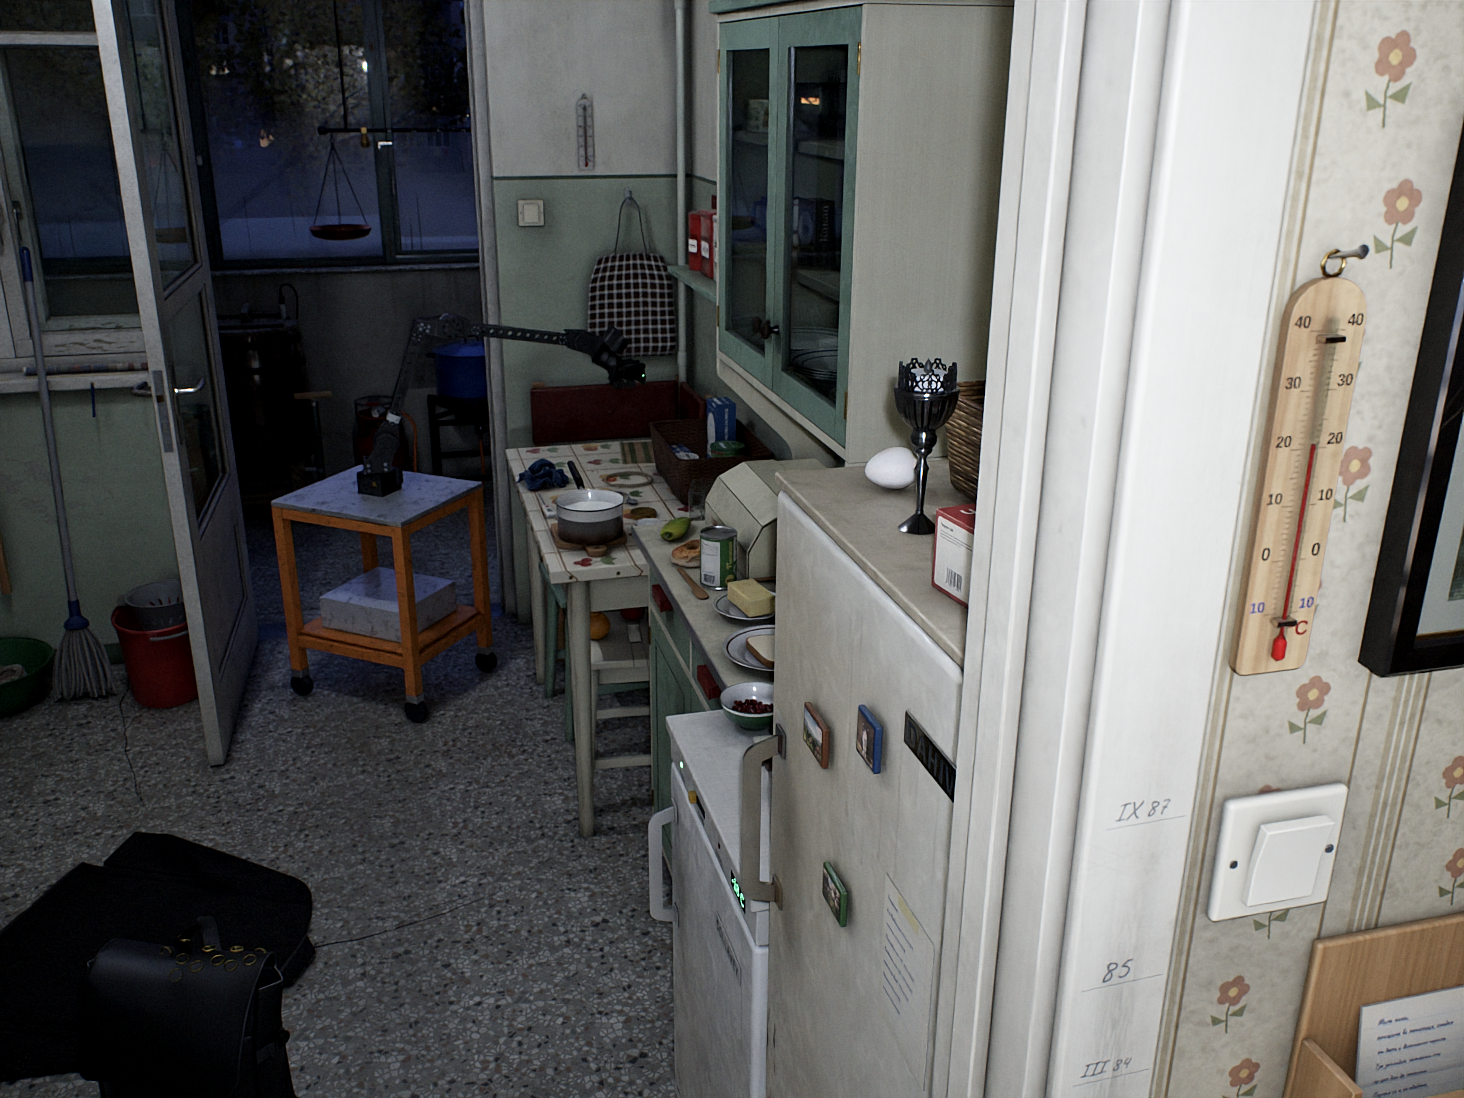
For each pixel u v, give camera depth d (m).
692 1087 2.138
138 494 4.023
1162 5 0.557
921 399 1.132
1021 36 0.657
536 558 3.915
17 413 3.854
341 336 5.754
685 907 2.063
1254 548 0.660
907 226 1.925
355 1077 2.471
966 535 1.008
